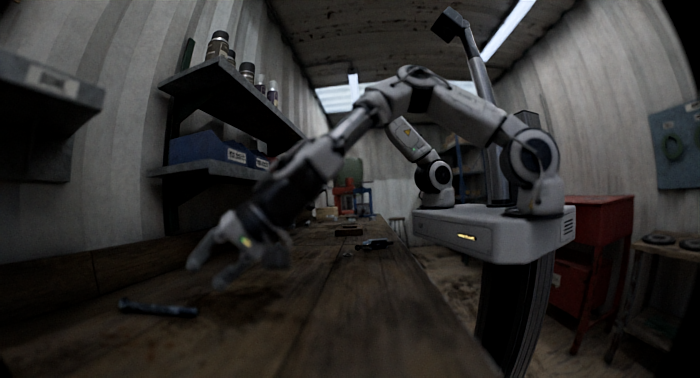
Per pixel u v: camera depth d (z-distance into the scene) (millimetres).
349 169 3389
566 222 262
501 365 391
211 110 597
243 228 253
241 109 629
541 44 1094
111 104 301
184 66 485
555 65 1017
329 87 2346
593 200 625
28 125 97
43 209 142
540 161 238
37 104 82
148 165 401
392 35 1443
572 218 266
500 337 433
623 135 533
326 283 388
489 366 119
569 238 264
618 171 598
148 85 381
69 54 155
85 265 199
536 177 248
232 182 676
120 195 332
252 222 251
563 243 261
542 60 1145
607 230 495
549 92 1169
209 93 464
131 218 350
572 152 1049
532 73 1342
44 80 73
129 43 310
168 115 464
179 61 478
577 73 818
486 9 989
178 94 456
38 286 99
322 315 268
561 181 221
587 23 540
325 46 1615
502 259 274
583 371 339
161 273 380
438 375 129
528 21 951
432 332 198
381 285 358
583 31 602
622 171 566
